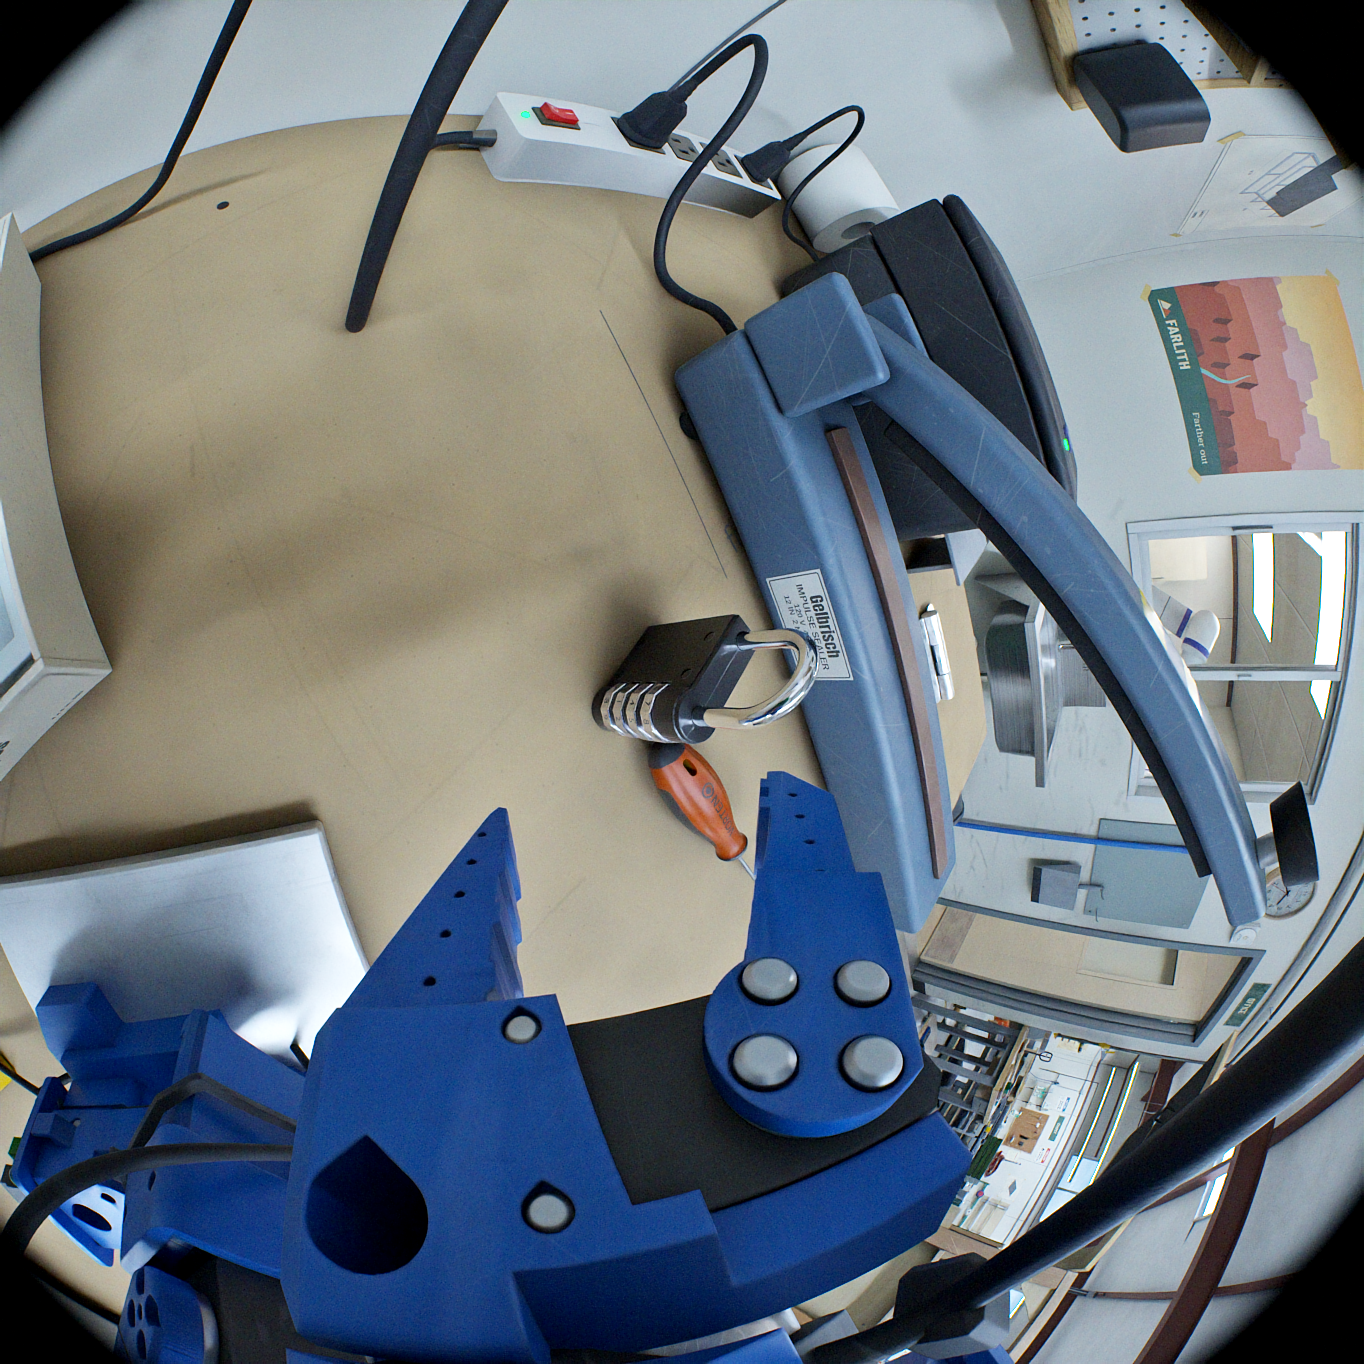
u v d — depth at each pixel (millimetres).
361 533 148
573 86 147
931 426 165
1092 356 759
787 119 217
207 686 115
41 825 66
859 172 254
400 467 155
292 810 133
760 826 101
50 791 71
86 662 74
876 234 218
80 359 61
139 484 92
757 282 285
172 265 76
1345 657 418
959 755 496
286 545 131
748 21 104
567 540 200
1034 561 163
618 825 217
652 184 210
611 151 166
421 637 164
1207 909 1001
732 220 272
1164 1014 1325
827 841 84
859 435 237
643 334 222
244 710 124
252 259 100
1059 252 539
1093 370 779
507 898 81
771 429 200
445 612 169
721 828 224
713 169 214
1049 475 160
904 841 273
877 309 187
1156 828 1140
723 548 256
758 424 202
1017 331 199
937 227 189
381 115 113
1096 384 794
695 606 244
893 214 283
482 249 163
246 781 123
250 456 119
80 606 78
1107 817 1311
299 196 103
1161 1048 1261
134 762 96
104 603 88
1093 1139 4148
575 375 199
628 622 220
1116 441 833
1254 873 110
